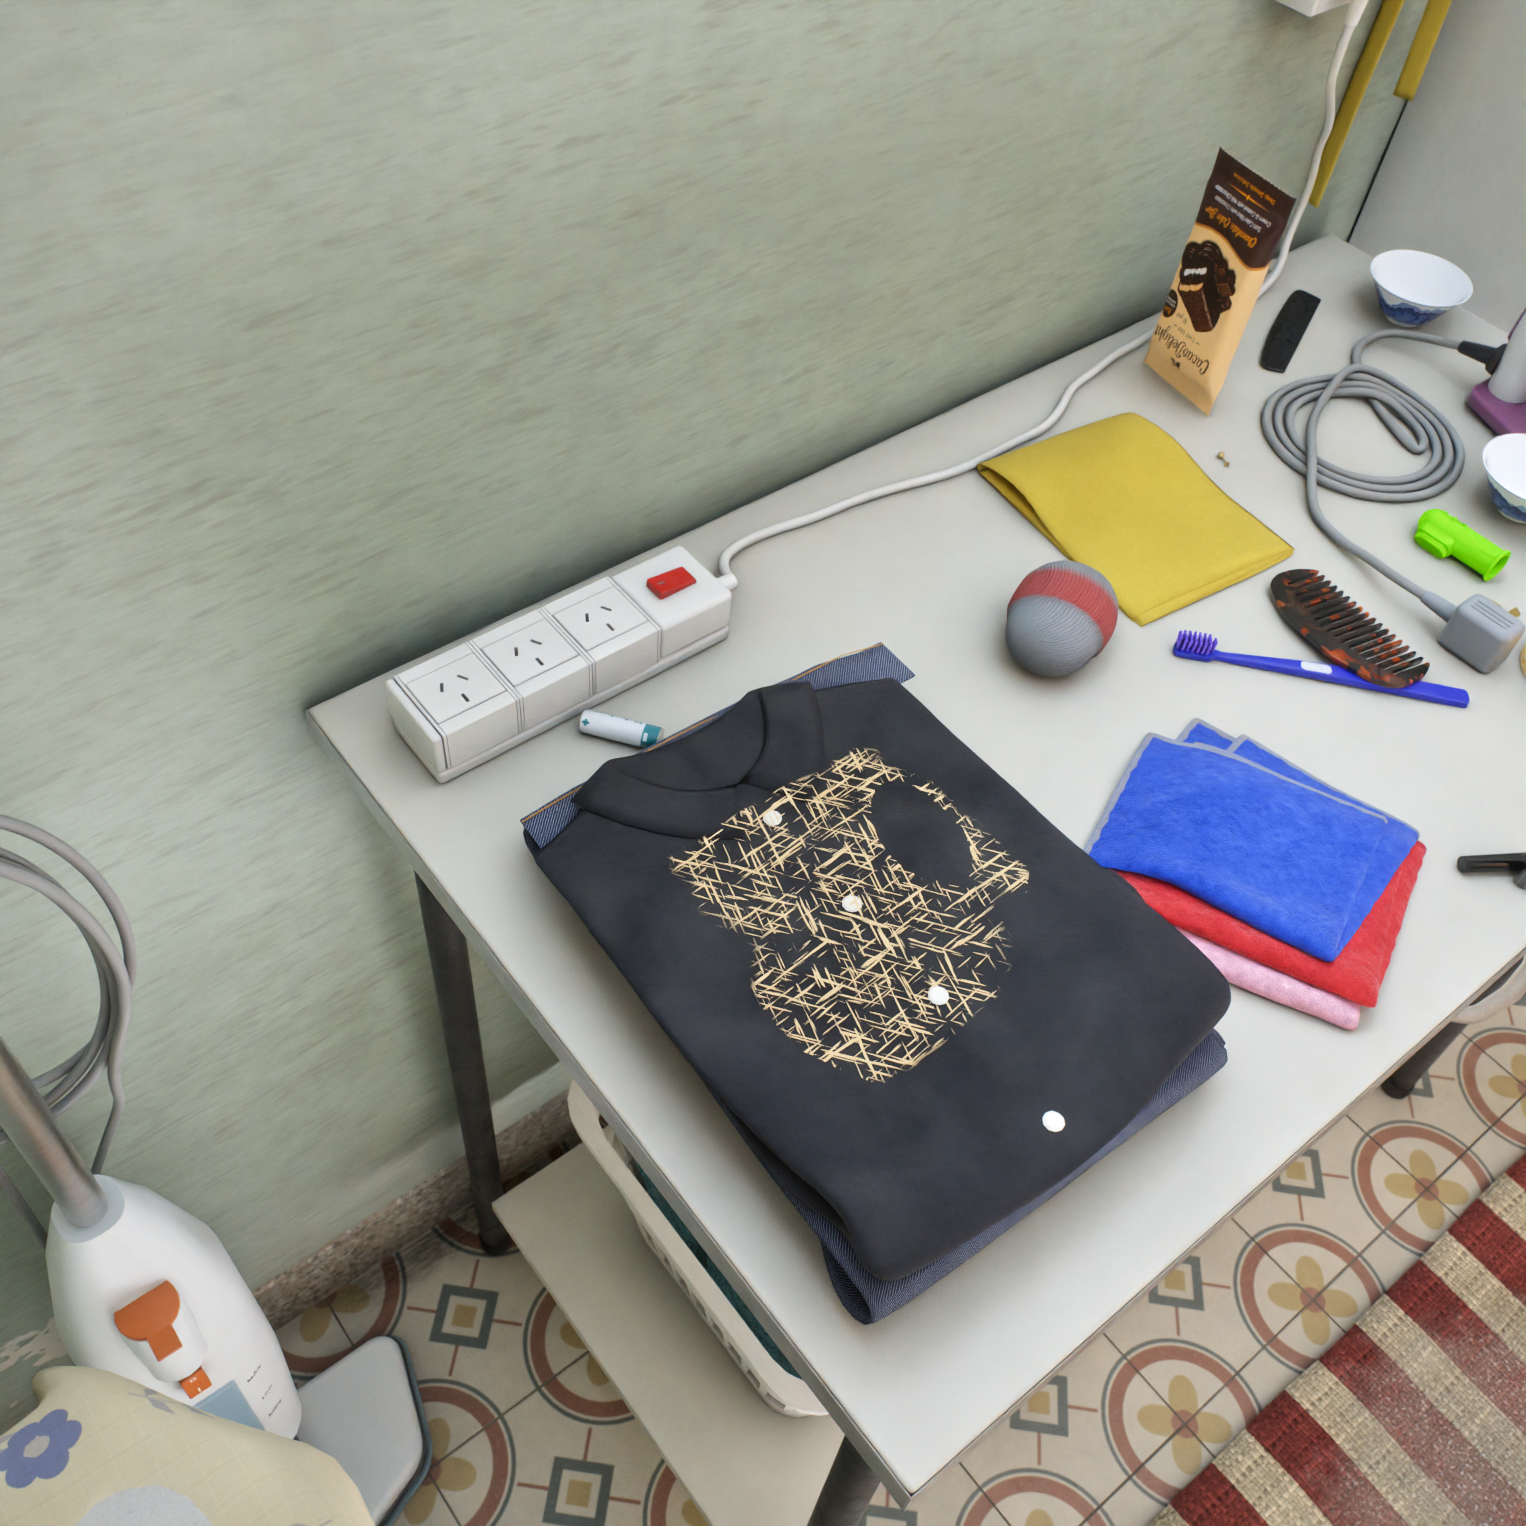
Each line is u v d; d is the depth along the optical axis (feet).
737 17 2.479
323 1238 4.463
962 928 2.412
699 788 2.596
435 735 2.667
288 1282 4.477
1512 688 3.105
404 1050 4.032
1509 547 3.403
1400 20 3.821
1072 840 2.771
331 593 2.750
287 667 2.803
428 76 2.192
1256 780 2.803
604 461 2.990
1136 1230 2.284
